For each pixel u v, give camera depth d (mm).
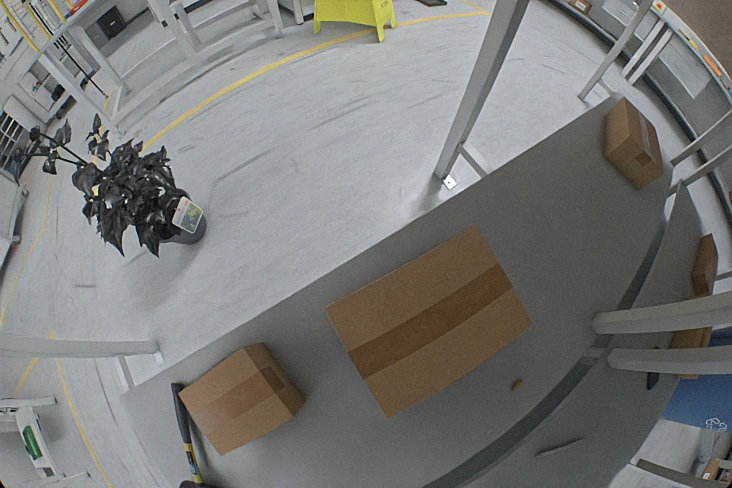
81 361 594
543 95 958
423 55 1026
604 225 516
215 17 1106
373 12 902
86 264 738
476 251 383
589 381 398
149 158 494
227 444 314
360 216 770
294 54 1052
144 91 863
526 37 1164
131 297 696
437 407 413
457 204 538
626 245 496
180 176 844
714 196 810
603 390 384
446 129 870
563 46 1181
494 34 310
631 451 290
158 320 674
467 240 389
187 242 703
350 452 387
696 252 468
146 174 433
